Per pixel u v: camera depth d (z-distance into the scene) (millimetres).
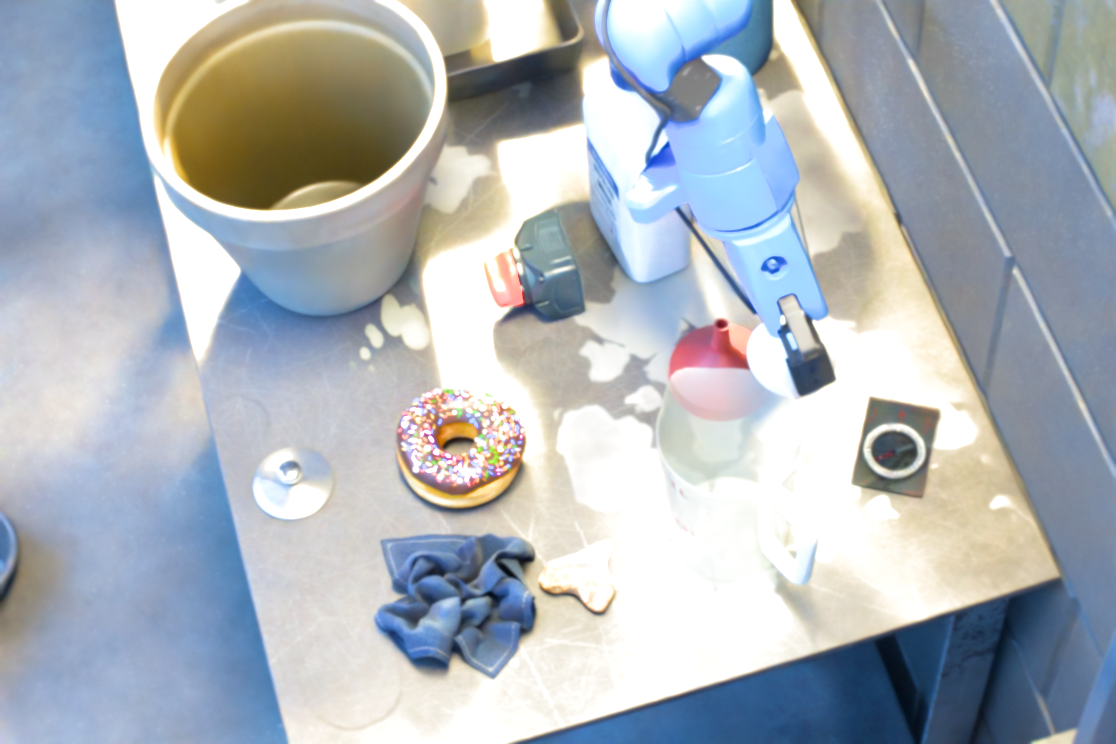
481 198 1936
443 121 1730
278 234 1686
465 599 1717
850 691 2304
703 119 1472
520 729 1656
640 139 1736
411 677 1685
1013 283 1637
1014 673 1917
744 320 1850
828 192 1919
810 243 1890
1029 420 1688
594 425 1801
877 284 1863
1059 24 1408
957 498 1745
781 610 1699
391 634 1705
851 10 1865
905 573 1711
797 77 1993
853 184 1922
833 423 1790
